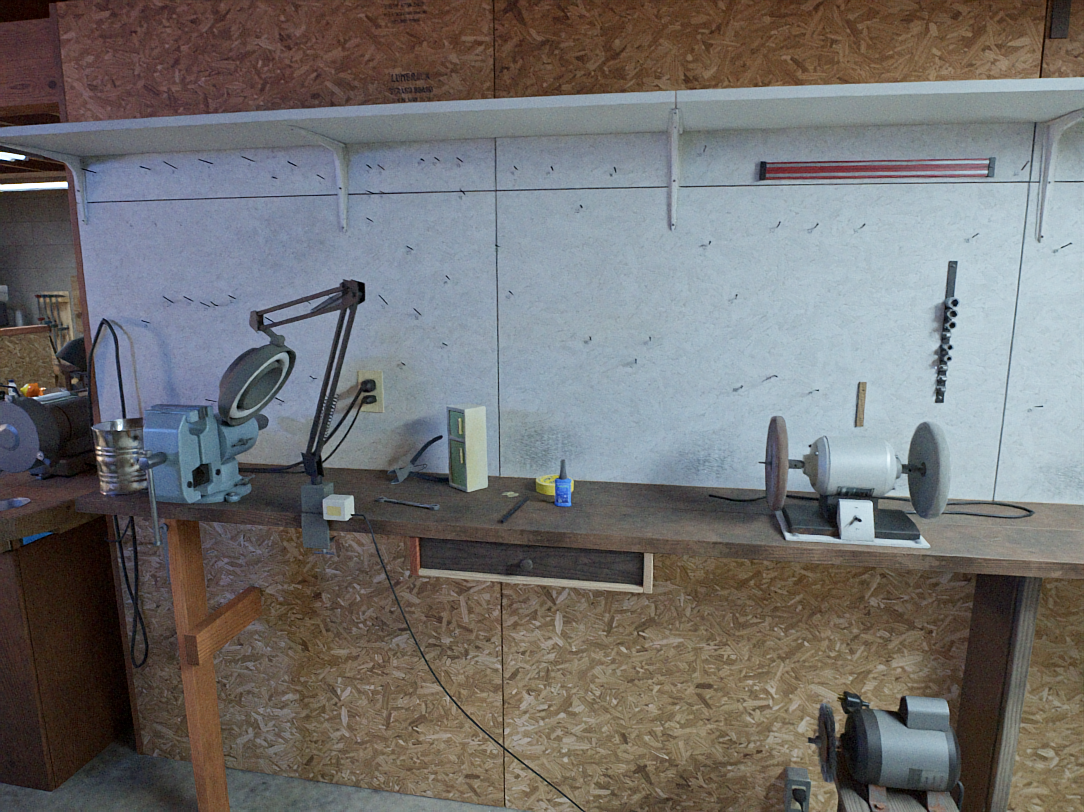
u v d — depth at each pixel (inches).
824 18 61.34
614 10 64.30
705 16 63.03
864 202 63.48
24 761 83.51
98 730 90.75
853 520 55.84
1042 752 69.55
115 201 77.29
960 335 64.03
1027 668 60.02
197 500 65.61
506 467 74.27
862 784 56.53
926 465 56.66
